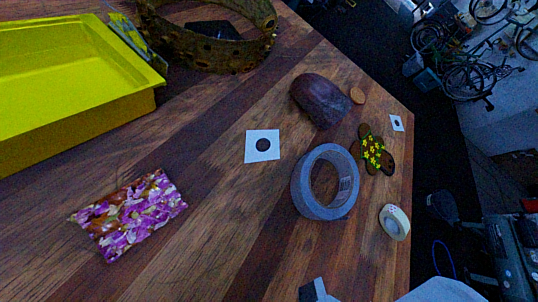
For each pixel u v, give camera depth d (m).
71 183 0.167
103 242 0.157
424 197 1.610
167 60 0.263
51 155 0.166
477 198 2.150
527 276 1.241
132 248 0.168
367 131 0.429
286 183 0.274
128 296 0.155
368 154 0.392
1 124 0.159
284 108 0.337
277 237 0.235
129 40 0.194
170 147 0.218
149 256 0.171
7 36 0.155
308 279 0.232
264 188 0.254
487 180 2.571
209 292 0.181
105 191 0.175
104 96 0.205
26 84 0.178
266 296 0.203
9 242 0.138
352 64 0.552
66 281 0.143
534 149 2.902
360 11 2.980
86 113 0.159
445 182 1.923
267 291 0.205
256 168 0.261
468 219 1.831
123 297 0.154
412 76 2.884
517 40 2.082
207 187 0.220
